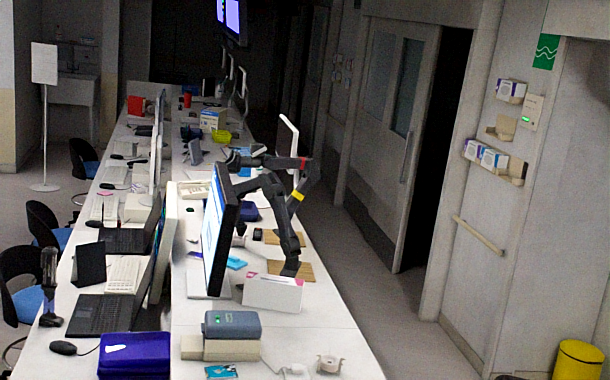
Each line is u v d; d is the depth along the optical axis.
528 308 4.110
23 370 2.441
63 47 8.575
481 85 4.491
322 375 2.169
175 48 12.878
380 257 6.104
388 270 5.897
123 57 9.213
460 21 4.636
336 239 6.520
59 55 8.584
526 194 3.883
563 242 4.048
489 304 4.283
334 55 8.313
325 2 8.676
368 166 6.780
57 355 2.554
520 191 3.995
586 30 3.269
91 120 8.406
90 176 5.741
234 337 2.157
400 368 4.293
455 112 8.195
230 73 6.784
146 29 9.157
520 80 4.083
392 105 6.068
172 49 12.873
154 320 2.894
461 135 4.576
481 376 4.312
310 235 6.541
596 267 4.144
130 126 6.653
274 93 12.630
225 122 5.866
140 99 7.215
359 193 7.025
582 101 3.786
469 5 4.519
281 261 3.045
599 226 4.058
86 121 8.901
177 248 3.072
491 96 4.428
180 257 2.973
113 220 4.024
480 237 4.295
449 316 4.834
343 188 7.560
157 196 3.849
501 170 4.142
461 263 4.694
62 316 2.843
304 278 2.888
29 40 7.728
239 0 3.658
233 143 5.411
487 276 4.326
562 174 3.905
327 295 2.769
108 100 8.666
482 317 4.362
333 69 8.544
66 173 7.594
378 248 6.174
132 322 2.740
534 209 3.906
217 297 2.406
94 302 2.956
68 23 8.501
